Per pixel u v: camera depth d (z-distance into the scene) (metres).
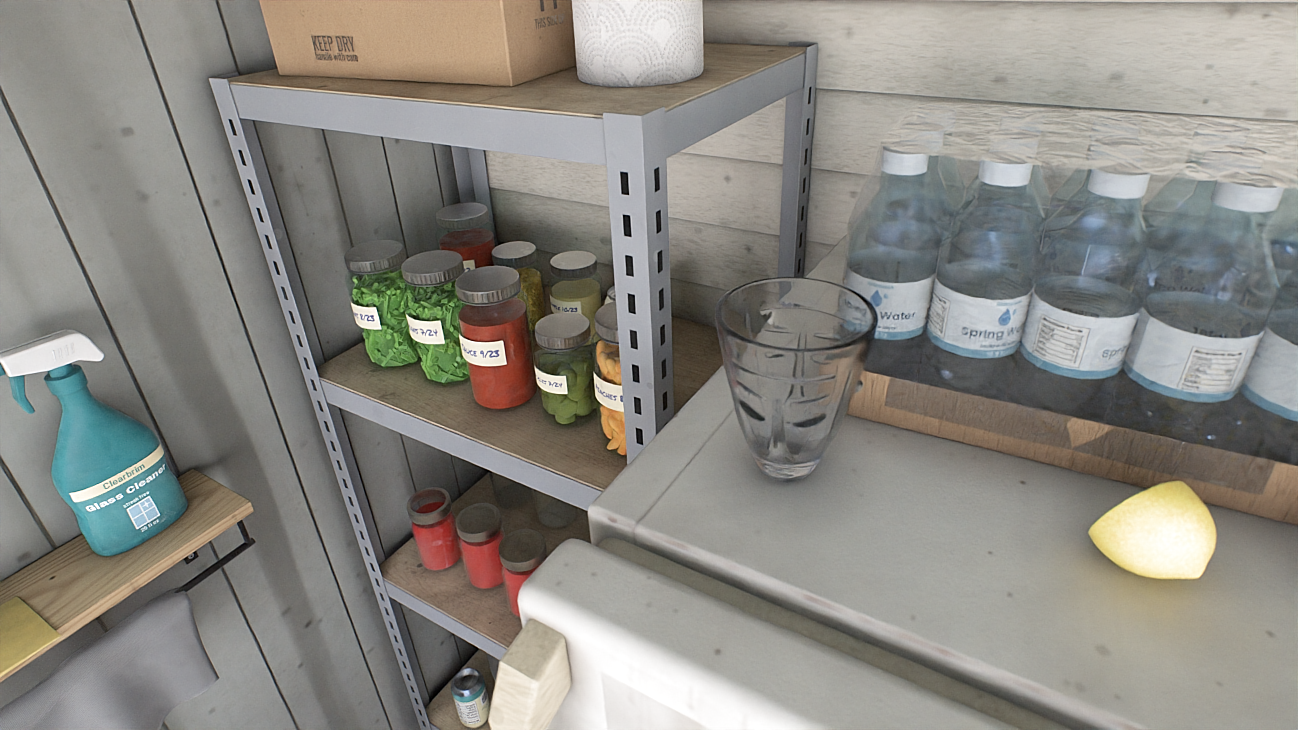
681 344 1.107
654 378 0.705
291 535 1.156
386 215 1.176
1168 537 0.395
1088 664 0.377
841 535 0.465
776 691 0.375
